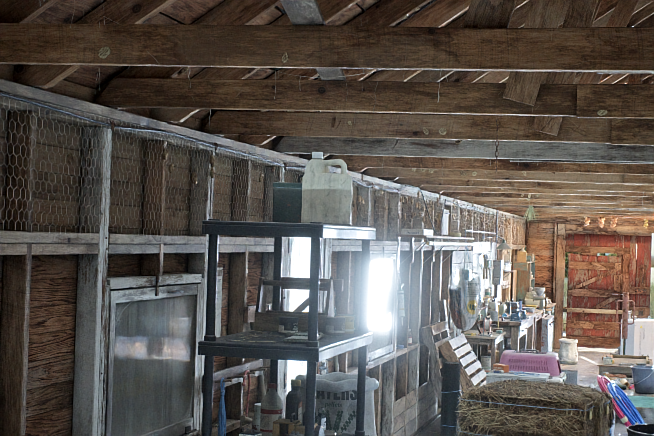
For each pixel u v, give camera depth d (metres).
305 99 4.653
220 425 6.074
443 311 13.050
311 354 4.404
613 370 15.191
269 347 4.442
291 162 7.428
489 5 3.323
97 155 4.753
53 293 4.645
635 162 6.776
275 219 5.156
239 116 5.993
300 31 3.397
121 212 4.997
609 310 22.268
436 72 7.641
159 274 5.393
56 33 3.571
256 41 3.427
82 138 4.843
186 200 5.690
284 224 4.439
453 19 7.008
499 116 5.690
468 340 14.395
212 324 4.517
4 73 4.196
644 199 12.626
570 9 5.614
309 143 7.177
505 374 10.320
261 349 4.449
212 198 6.069
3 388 4.253
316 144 7.166
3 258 4.268
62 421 4.751
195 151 6.021
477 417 8.435
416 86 4.554
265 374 7.179
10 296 4.255
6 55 3.606
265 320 5.086
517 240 21.386
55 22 4.129
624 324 16.559
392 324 10.634
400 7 5.866
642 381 13.137
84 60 3.548
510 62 3.258
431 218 12.413
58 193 4.666
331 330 4.977
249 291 6.986
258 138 6.619
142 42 3.507
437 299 13.093
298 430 4.682
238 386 6.603
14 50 3.600
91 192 4.827
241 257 6.617
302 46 3.395
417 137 5.782
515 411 8.350
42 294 4.560
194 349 5.904
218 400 6.524
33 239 4.287
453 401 10.918
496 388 8.427
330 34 3.376
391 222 10.383
